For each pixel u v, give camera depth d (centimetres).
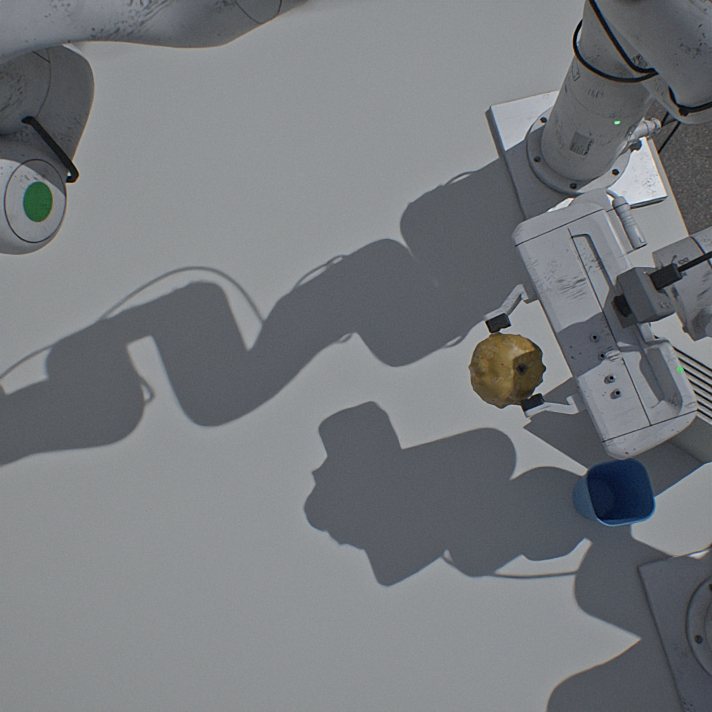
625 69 75.4
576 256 60.3
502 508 87.1
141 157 99.5
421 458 88.8
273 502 88.1
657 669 82.5
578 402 59.8
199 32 44.2
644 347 57.8
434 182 97.3
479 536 86.5
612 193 61.1
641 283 51.1
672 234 94.5
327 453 89.3
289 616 85.0
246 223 96.7
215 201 97.6
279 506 88.0
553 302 60.3
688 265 50.5
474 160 97.8
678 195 188.3
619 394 57.9
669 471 87.5
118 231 97.0
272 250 95.7
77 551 87.5
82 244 96.7
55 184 51.4
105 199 98.2
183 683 83.7
